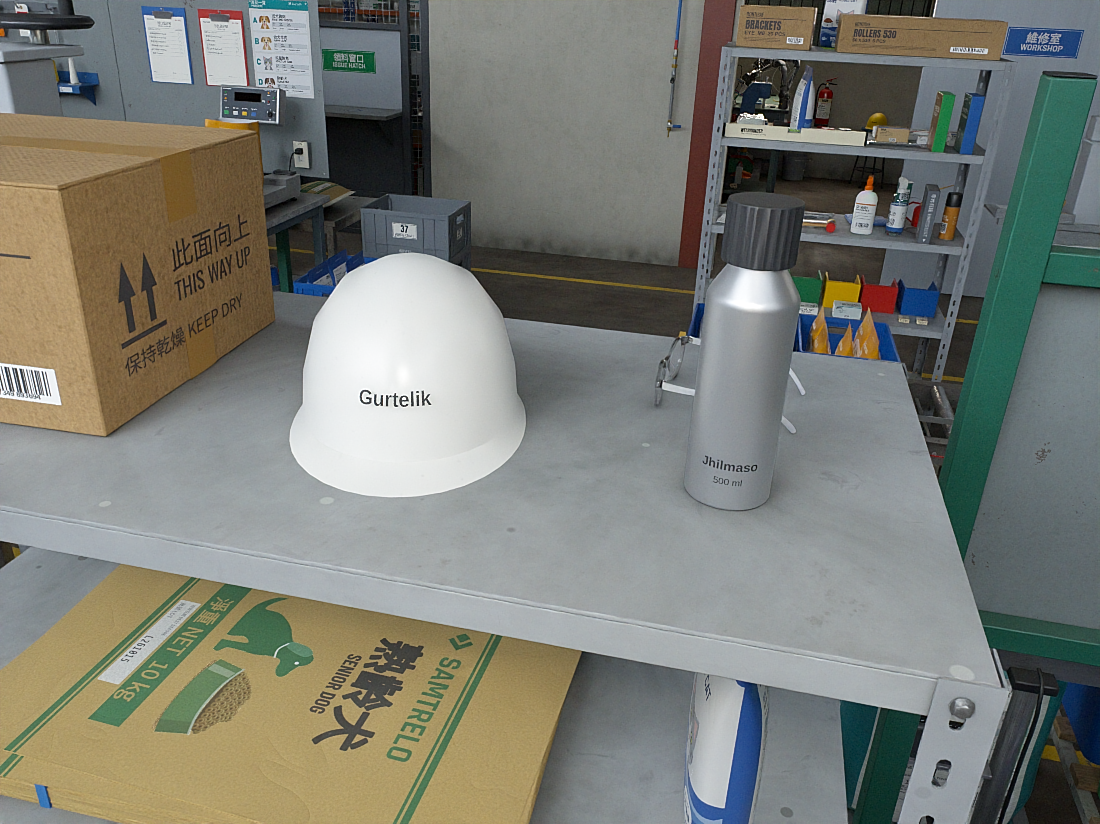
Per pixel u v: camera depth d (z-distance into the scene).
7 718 1.005
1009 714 1.538
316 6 4.118
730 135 3.918
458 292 0.778
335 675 1.086
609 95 6.253
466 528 0.685
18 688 1.047
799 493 0.751
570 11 6.093
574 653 1.137
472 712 1.039
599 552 0.662
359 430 0.746
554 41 6.195
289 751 0.977
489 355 0.781
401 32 6.414
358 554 0.649
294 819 0.898
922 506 0.739
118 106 4.556
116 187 0.769
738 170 8.475
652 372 0.978
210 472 0.748
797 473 0.783
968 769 0.574
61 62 4.532
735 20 5.877
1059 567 1.324
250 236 0.998
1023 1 5.418
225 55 4.306
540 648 1.143
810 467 0.794
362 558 0.645
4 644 1.182
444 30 6.339
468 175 6.722
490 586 0.620
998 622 1.348
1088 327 1.181
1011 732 1.541
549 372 0.967
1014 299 1.141
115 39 4.414
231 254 0.962
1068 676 1.498
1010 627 1.338
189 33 4.312
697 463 0.722
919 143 3.935
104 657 1.100
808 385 0.960
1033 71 5.551
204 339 0.931
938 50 3.604
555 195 6.628
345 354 0.743
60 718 1.008
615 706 1.120
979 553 1.345
